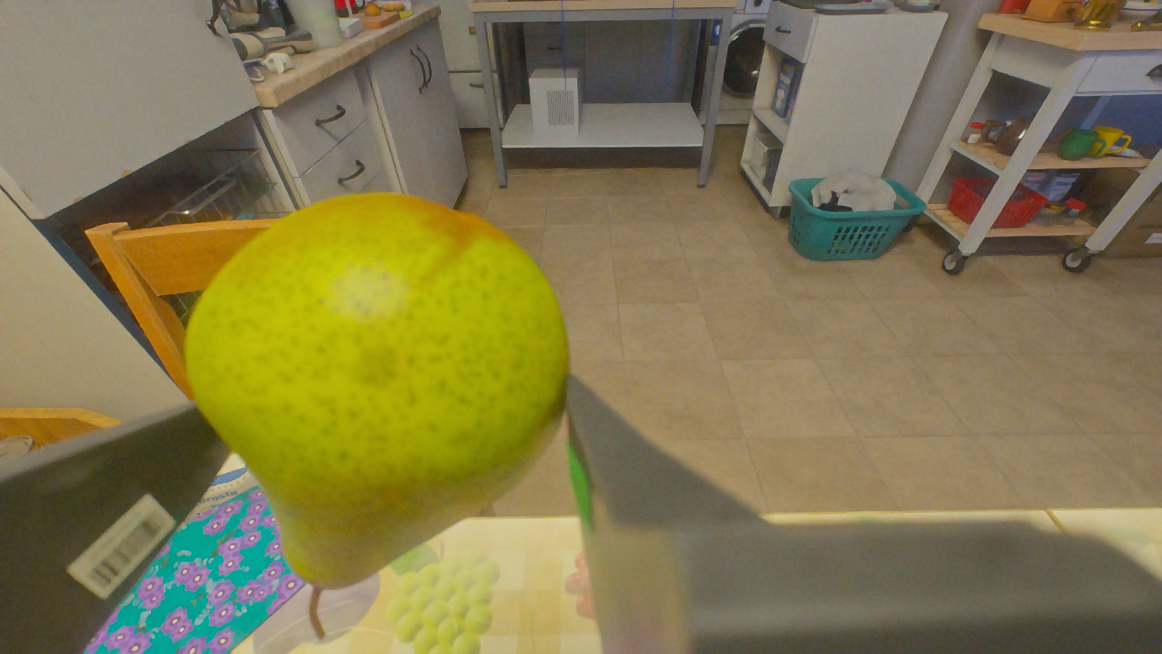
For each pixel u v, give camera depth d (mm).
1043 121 1529
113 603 77
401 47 1678
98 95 634
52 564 69
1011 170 1647
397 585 353
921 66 1894
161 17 732
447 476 78
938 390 1472
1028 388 1472
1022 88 1893
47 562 69
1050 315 1744
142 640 327
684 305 1832
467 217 102
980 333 1674
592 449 64
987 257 2056
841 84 1936
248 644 325
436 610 339
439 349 73
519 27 3187
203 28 813
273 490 80
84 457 73
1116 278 1917
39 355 720
